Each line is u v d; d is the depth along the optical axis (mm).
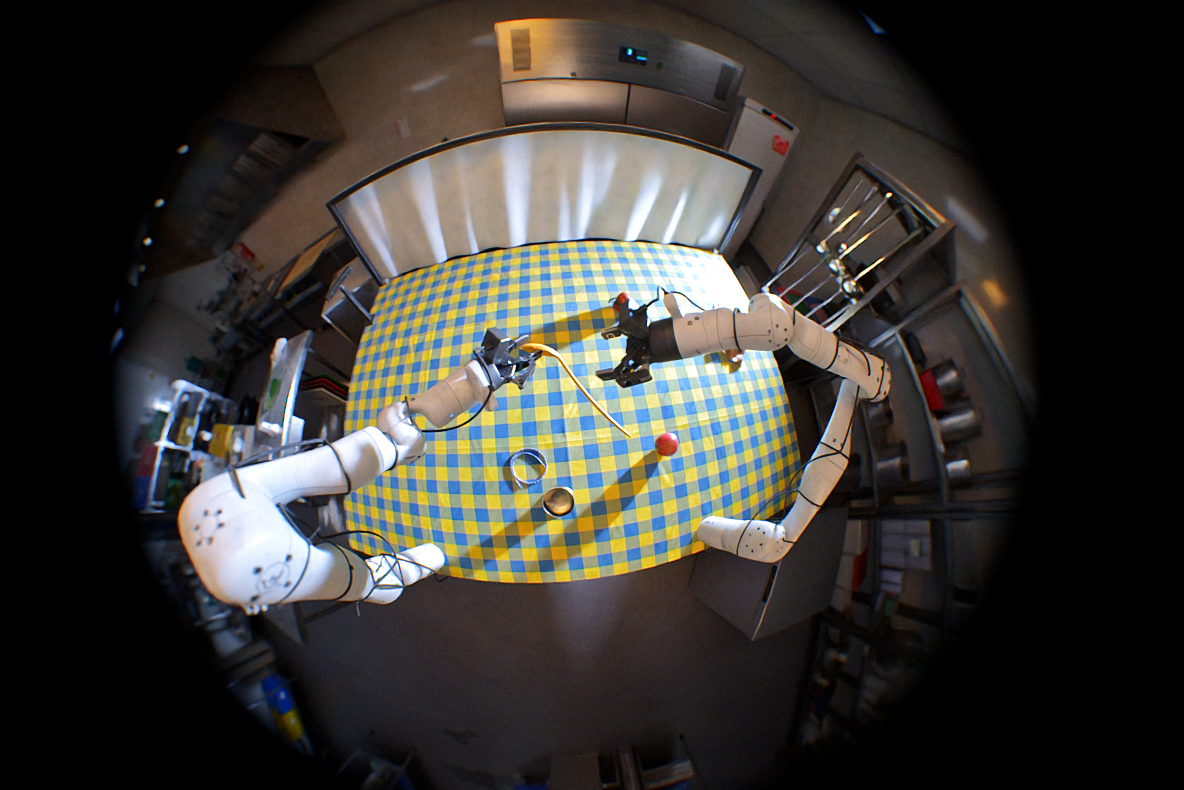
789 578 482
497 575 539
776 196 1587
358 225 591
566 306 881
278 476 92
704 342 347
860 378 210
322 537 148
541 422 725
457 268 966
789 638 680
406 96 541
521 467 673
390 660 593
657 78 457
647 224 971
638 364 441
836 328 678
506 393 754
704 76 378
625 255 1007
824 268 1346
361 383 745
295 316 1396
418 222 735
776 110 618
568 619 1036
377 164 993
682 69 372
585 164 656
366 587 167
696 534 597
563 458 688
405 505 595
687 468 679
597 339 832
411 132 871
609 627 1006
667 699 596
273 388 593
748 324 292
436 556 509
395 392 739
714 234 995
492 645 884
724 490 648
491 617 1002
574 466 680
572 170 682
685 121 695
